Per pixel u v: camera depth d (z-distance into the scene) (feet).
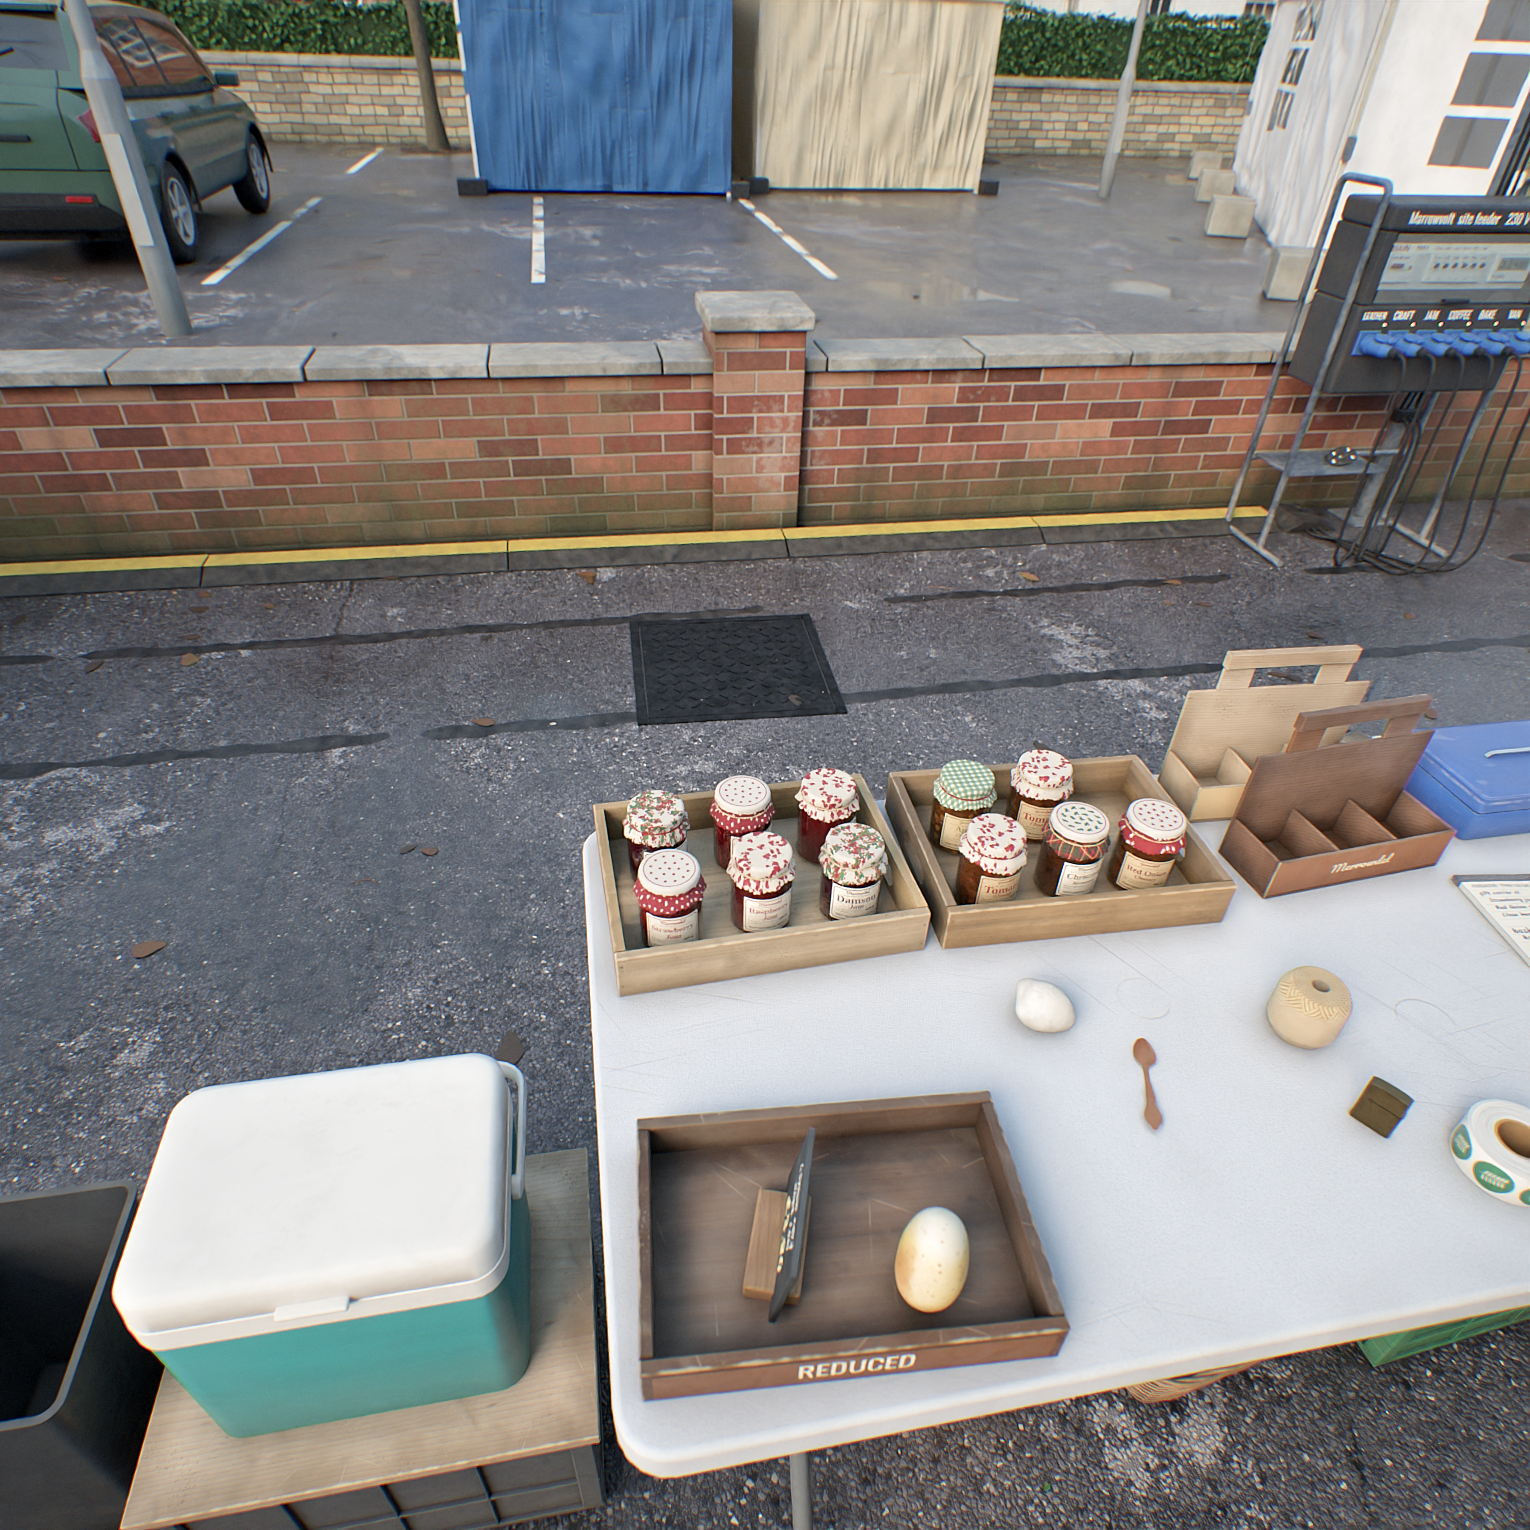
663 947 3.469
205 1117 3.555
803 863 4.109
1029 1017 3.403
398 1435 3.735
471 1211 3.303
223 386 10.656
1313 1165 3.087
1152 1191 3.001
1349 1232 2.915
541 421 11.478
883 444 12.400
